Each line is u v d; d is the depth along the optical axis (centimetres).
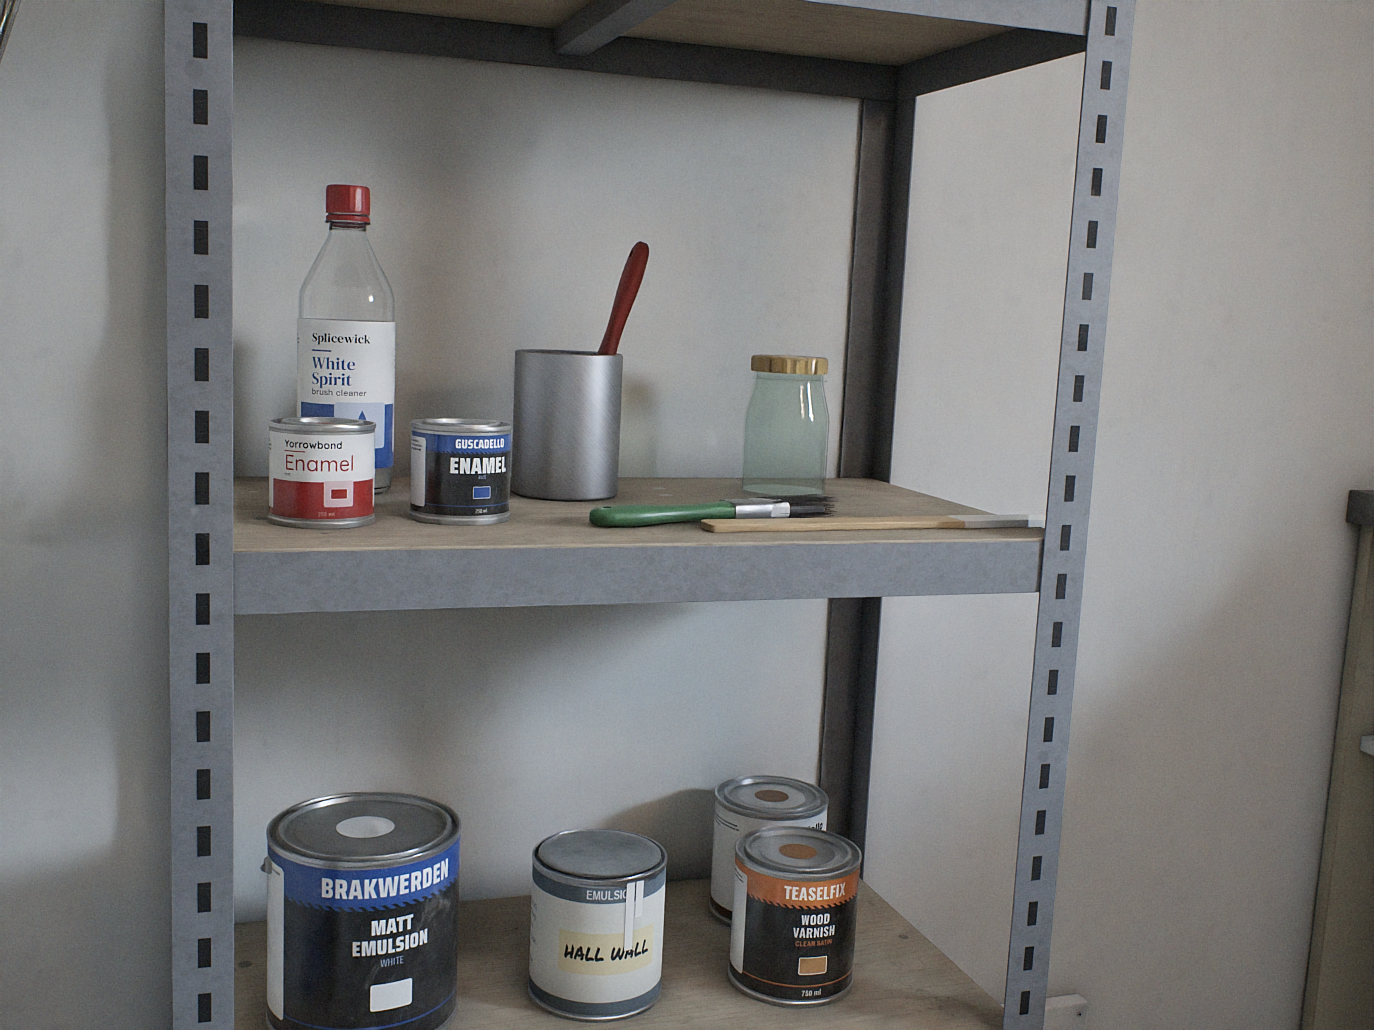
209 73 80.7
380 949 102.4
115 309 114.3
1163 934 159.9
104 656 118.2
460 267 122.8
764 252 131.6
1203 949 162.2
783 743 140.3
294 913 102.6
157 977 123.9
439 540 91.8
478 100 121.1
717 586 96.2
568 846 114.9
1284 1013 167.8
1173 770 156.7
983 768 148.5
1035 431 144.1
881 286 135.6
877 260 135.0
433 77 119.6
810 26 115.7
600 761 134.3
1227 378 150.8
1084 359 102.5
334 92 117.2
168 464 83.2
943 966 122.3
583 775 133.9
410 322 122.1
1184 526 152.0
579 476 112.0
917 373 138.8
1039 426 144.2
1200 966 162.4
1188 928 161.0
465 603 90.6
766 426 134.4
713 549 95.6
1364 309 155.3
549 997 111.1
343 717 125.6
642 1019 110.9
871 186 133.6
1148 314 146.4
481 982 115.8
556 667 131.4
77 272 113.0
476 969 118.0
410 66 118.8
